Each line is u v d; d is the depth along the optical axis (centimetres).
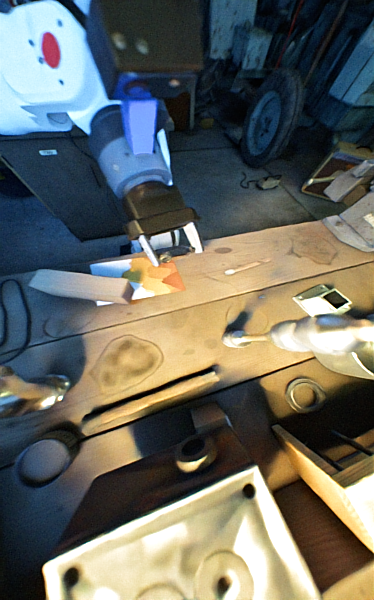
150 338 30.0
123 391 26.5
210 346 30.2
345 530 17.3
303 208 176.4
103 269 34.7
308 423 26.6
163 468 16.2
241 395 27.5
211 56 165.4
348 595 13.9
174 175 182.2
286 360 30.2
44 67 15.5
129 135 17.2
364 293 37.3
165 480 14.7
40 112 19.4
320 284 36.7
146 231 23.2
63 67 15.1
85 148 78.1
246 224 160.8
